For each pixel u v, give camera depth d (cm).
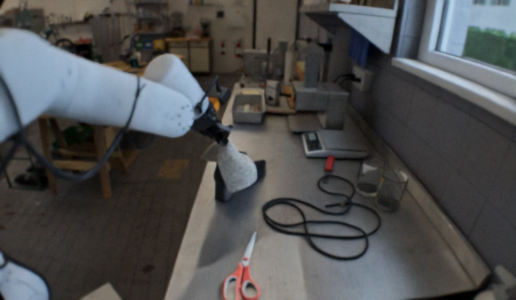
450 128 72.1
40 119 198.1
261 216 75.8
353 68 141.8
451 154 71.5
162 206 215.5
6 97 19.3
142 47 605.9
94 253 165.7
